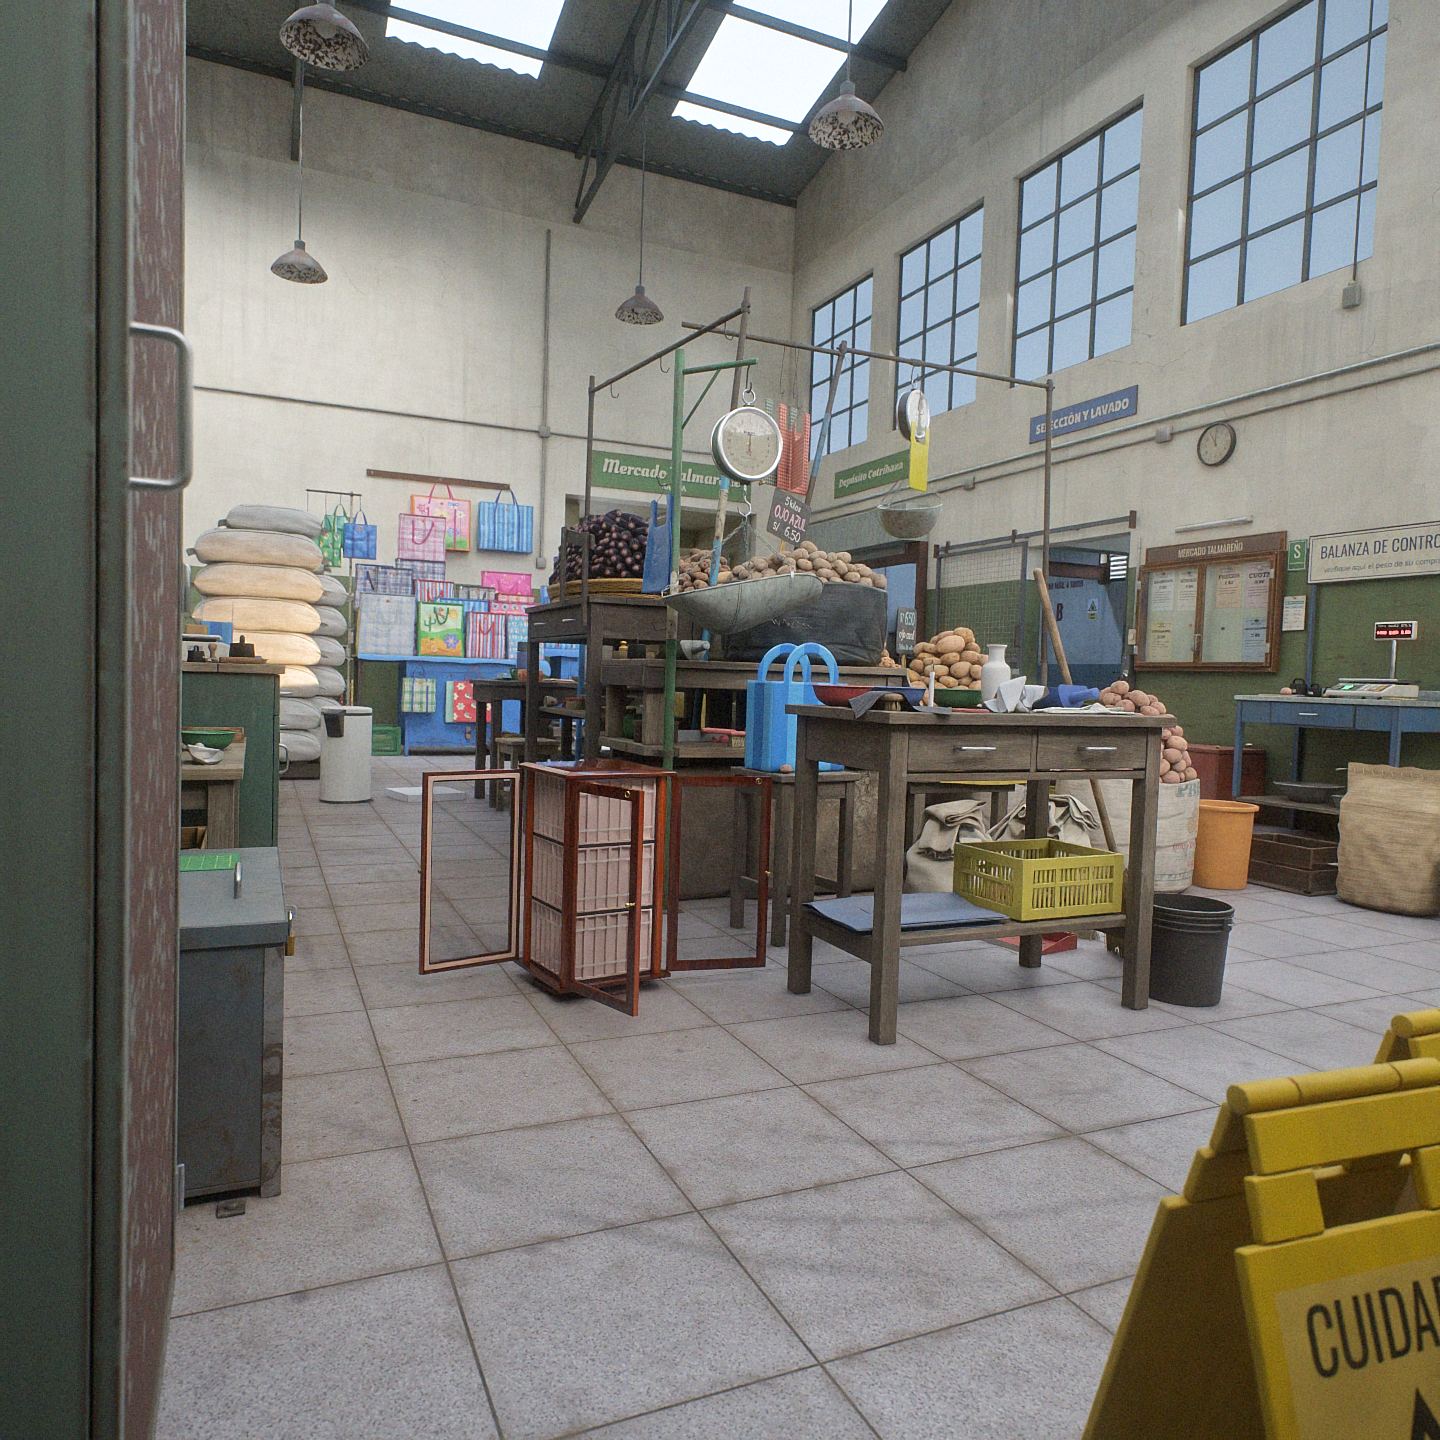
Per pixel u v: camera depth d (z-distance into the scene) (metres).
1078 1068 2.359
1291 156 6.900
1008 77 9.368
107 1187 0.753
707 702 4.512
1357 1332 0.743
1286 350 6.806
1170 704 7.629
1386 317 6.210
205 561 7.412
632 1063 2.299
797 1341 1.355
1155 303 7.802
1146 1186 1.810
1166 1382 0.878
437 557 10.452
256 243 10.556
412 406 11.269
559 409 11.942
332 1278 1.461
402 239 11.134
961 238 10.121
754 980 2.959
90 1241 0.750
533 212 11.696
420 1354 1.306
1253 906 4.223
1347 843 4.318
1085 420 8.426
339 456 10.991
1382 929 3.884
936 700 2.925
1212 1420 0.925
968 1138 1.976
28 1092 0.727
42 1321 0.739
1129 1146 1.966
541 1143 1.896
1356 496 6.363
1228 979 3.134
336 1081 2.149
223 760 2.569
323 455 10.925
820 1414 1.223
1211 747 6.957
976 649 4.555
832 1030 2.558
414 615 9.917
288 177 10.645
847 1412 1.227
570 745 6.861
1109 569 13.474
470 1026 2.503
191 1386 1.237
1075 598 14.042
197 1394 1.224
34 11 0.695
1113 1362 0.847
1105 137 8.415
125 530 0.735
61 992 0.732
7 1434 0.734
